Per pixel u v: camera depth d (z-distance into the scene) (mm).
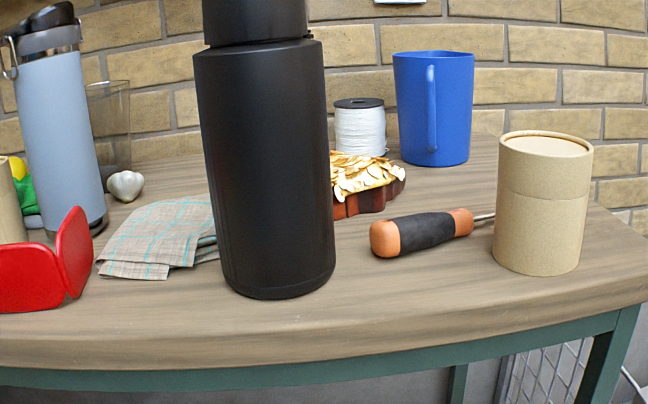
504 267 383
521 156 341
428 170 625
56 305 356
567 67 782
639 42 764
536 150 355
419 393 1025
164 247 418
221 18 296
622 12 741
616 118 821
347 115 656
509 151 351
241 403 996
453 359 382
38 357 330
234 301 367
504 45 762
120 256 413
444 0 728
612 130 830
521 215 355
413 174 613
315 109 327
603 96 802
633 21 748
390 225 400
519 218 357
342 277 391
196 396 981
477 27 744
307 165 332
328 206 362
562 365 1045
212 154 331
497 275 373
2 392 959
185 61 731
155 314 353
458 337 348
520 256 366
